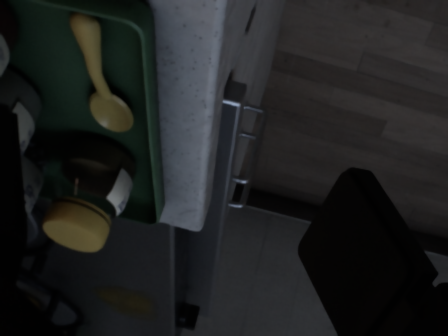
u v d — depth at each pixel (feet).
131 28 1.287
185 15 1.249
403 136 6.038
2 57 1.257
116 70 1.403
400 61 5.254
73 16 1.231
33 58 1.407
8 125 0.397
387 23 4.940
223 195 2.775
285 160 6.641
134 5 1.201
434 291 0.508
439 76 5.324
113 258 2.576
